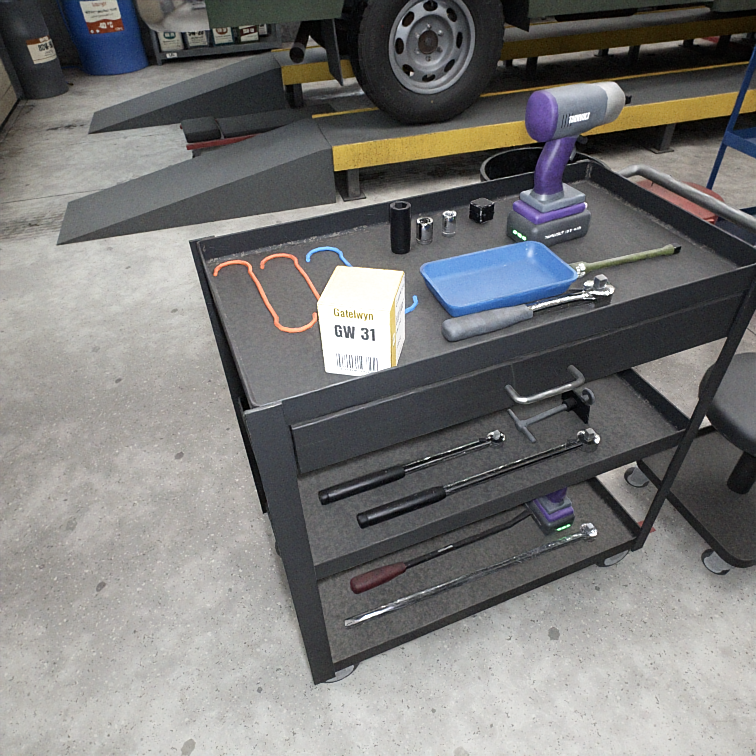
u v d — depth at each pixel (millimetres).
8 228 2930
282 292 881
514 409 1156
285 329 801
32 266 2630
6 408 1923
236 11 2459
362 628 1181
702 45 5216
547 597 1364
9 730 1190
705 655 1253
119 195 3025
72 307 2365
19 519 1585
